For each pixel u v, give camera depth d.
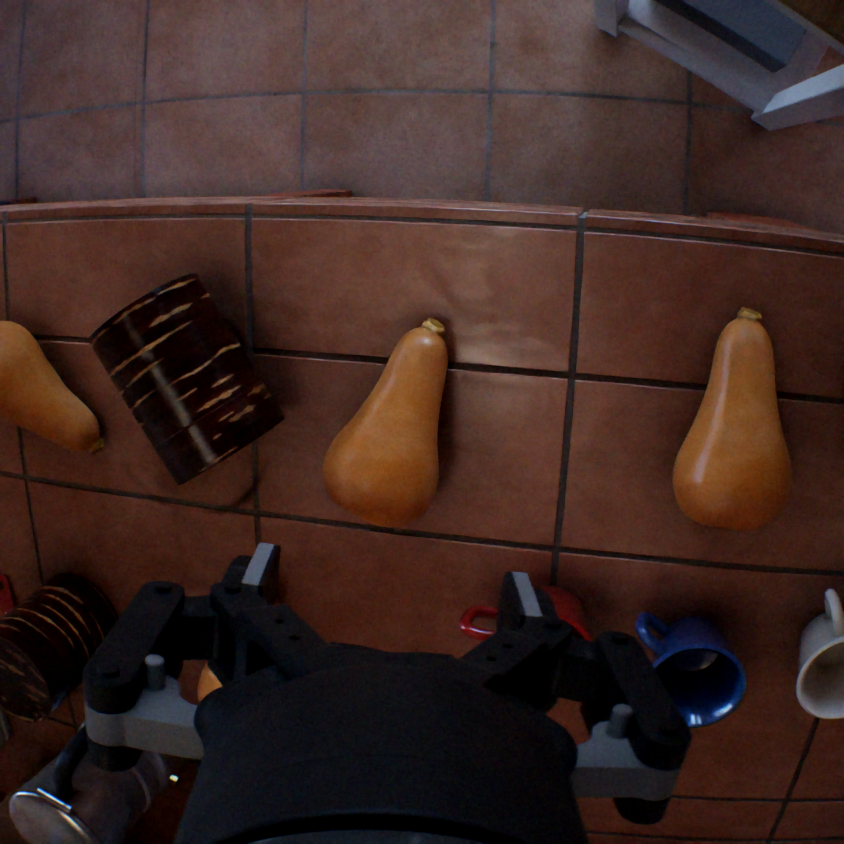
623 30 1.104
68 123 1.463
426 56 1.290
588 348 0.477
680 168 1.255
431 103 1.313
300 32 1.320
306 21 1.312
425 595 0.549
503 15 1.242
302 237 0.495
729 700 0.471
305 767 0.115
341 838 0.094
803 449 0.464
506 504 0.517
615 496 0.499
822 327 0.441
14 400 0.519
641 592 0.514
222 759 0.130
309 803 0.105
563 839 0.112
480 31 1.258
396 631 0.563
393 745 0.119
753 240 0.437
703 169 1.247
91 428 0.550
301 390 0.525
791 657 0.504
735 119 1.209
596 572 0.517
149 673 0.178
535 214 0.462
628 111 1.247
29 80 1.454
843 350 0.441
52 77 1.442
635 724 0.181
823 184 1.205
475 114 1.303
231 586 0.222
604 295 0.465
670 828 0.566
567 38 1.231
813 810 0.536
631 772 0.173
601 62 1.232
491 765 0.120
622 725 0.183
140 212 0.515
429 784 0.110
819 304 0.437
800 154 1.200
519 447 0.504
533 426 0.498
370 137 1.352
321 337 0.511
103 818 0.506
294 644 0.188
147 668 0.178
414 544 0.539
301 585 0.569
